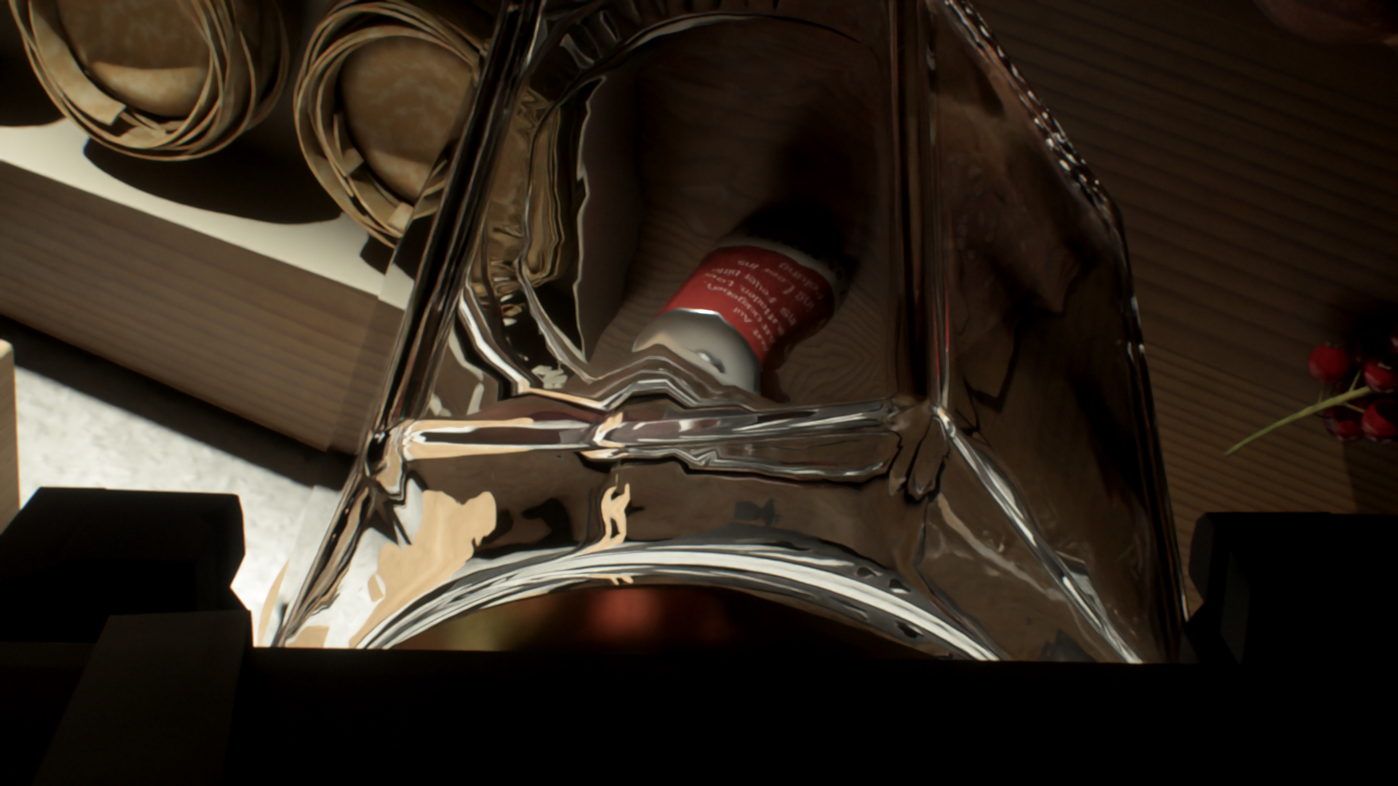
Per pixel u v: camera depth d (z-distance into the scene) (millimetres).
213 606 157
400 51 456
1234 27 410
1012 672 116
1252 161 423
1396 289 426
